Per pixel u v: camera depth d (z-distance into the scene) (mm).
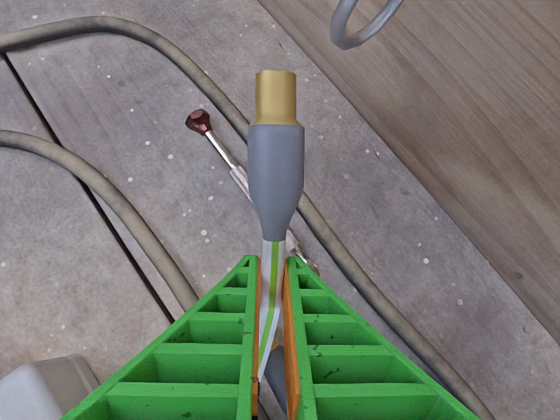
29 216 130
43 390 85
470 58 103
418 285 142
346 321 79
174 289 122
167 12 170
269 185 85
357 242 145
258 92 86
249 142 85
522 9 84
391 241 147
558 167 100
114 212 130
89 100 149
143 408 60
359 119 165
